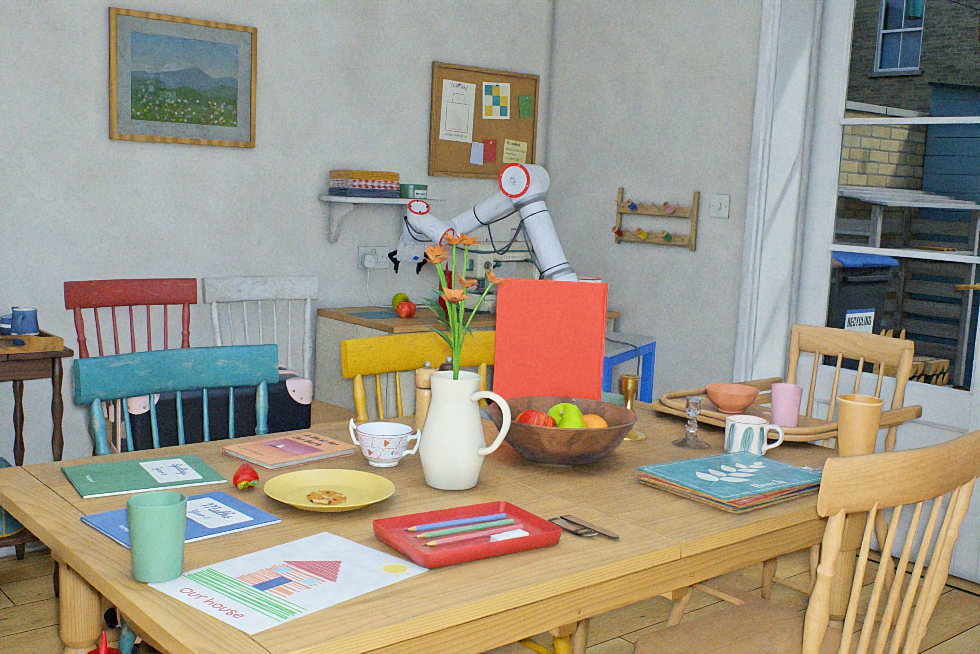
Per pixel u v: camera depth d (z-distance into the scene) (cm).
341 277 415.6
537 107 467.0
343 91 405.1
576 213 463.0
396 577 140.9
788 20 382.3
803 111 395.6
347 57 404.2
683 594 179.0
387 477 187.7
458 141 442.4
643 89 430.4
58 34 336.0
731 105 398.0
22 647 281.2
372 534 157.6
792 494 186.1
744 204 395.9
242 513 162.6
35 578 327.8
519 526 160.1
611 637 305.0
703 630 201.8
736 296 400.8
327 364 403.2
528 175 353.1
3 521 304.3
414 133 428.8
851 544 206.1
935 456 165.2
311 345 390.6
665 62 421.0
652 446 219.4
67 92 340.1
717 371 409.4
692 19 409.7
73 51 339.6
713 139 405.1
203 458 194.3
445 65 432.1
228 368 227.5
